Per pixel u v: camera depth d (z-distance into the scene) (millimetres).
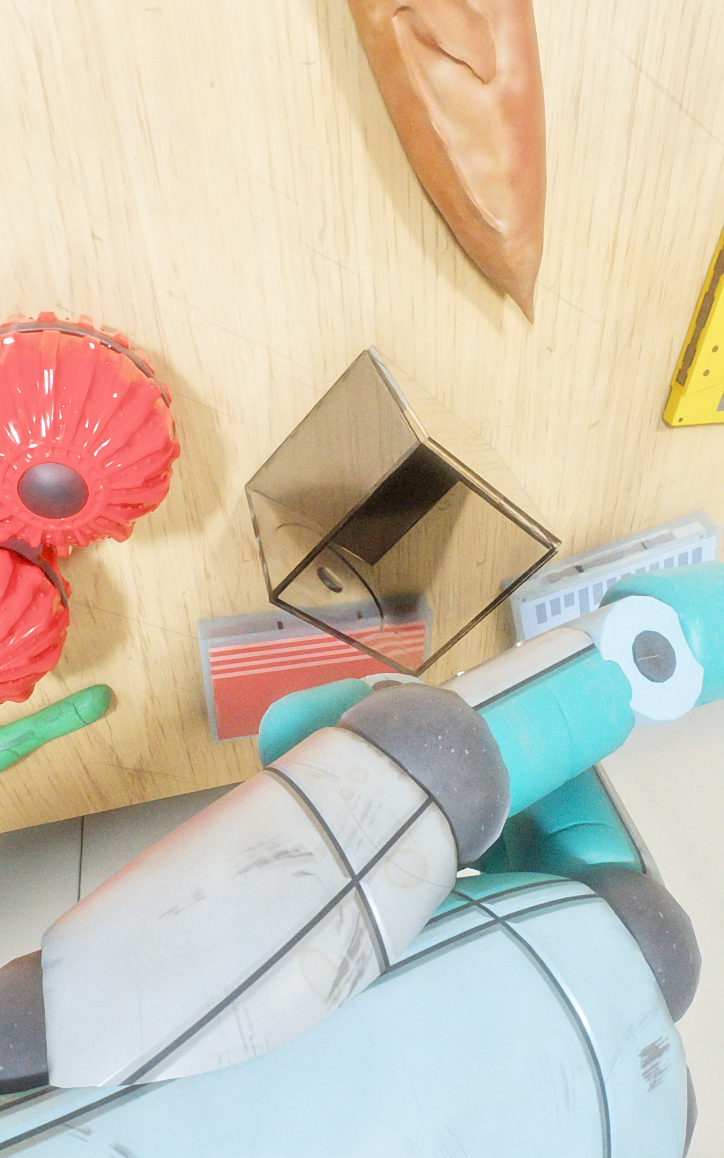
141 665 379
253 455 322
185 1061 72
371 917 83
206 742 423
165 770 430
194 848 87
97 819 485
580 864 107
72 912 87
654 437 362
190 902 81
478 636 419
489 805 100
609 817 116
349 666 385
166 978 75
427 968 83
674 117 276
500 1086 76
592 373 333
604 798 121
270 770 99
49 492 234
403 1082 74
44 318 242
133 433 240
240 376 300
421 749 99
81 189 250
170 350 288
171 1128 68
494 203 253
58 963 79
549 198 284
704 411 346
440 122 235
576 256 299
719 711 523
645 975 90
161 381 294
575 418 345
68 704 373
